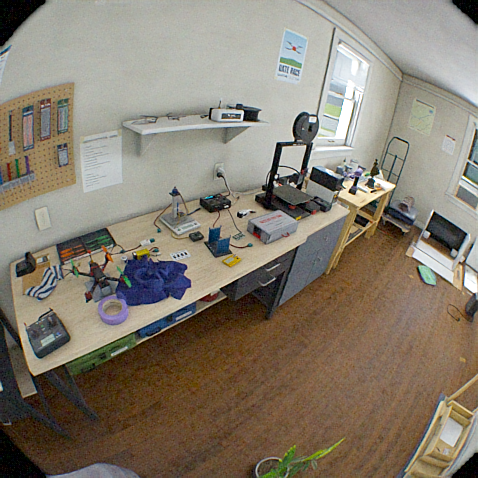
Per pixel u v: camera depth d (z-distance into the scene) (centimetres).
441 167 323.6
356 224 281.0
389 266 272.8
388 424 119.9
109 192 119.1
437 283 258.8
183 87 116.3
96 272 87.5
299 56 155.9
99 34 68.3
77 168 99.4
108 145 105.7
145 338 138.7
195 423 116.6
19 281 81.1
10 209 79.2
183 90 117.4
